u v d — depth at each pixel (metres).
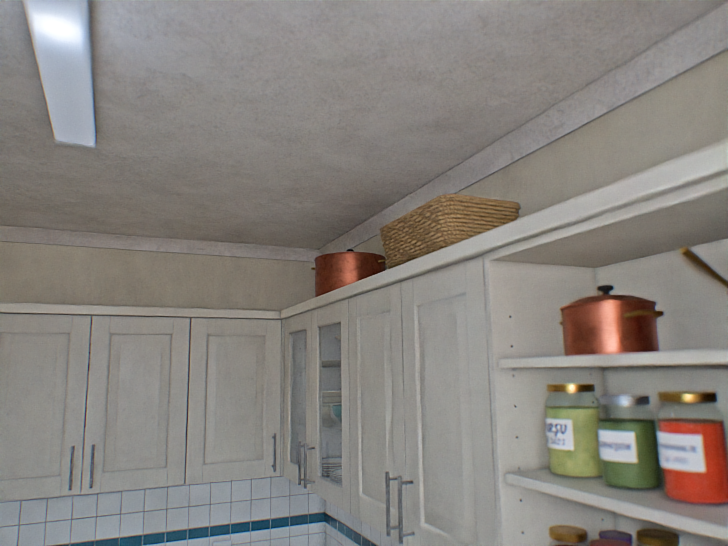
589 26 1.140
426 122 1.568
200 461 2.480
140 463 2.386
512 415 1.212
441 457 1.385
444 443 1.376
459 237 1.488
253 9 1.068
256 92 1.384
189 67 1.266
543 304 1.295
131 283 2.787
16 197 2.158
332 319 2.120
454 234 1.489
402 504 1.550
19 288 2.588
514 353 1.240
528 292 1.282
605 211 0.943
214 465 2.501
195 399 2.511
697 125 1.172
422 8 1.074
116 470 2.348
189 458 2.463
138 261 2.816
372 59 1.247
